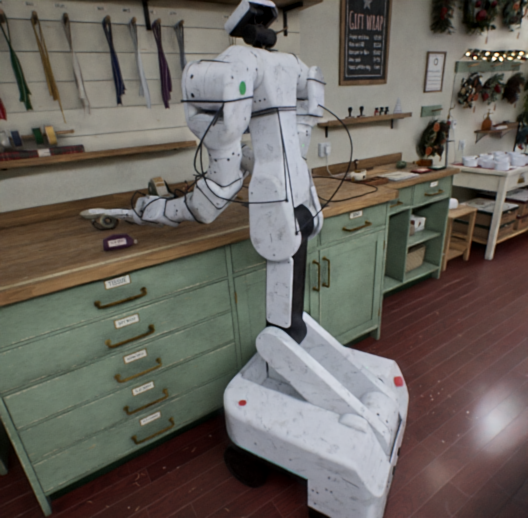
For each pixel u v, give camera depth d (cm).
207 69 79.5
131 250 123.3
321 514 117.4
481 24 272.0
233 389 132.0
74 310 114.7
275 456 118.3
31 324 109.1
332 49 221.2
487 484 132.4
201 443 155.6
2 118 142.1
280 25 196.4
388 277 263.4
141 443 144.1
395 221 246.6
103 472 144.4
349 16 219.4
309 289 170.7
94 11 150.7
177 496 135.0
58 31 146.3
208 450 152.2
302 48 210.0
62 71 150.9
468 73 299.2
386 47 241.5
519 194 333.8
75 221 160.6
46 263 117.0
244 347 158.7
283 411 121.4
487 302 244.8
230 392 130.8
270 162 102.2
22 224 159.3
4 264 118.3
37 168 158.0
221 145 86.2
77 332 117.3
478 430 153.6
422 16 253.0
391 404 123.7
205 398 155.2
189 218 110.1
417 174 228.5
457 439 150.2
